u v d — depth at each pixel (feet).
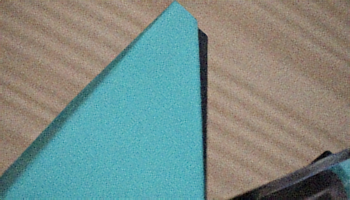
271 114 0.472
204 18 0.447
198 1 0.444
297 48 0.466
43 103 0.433
